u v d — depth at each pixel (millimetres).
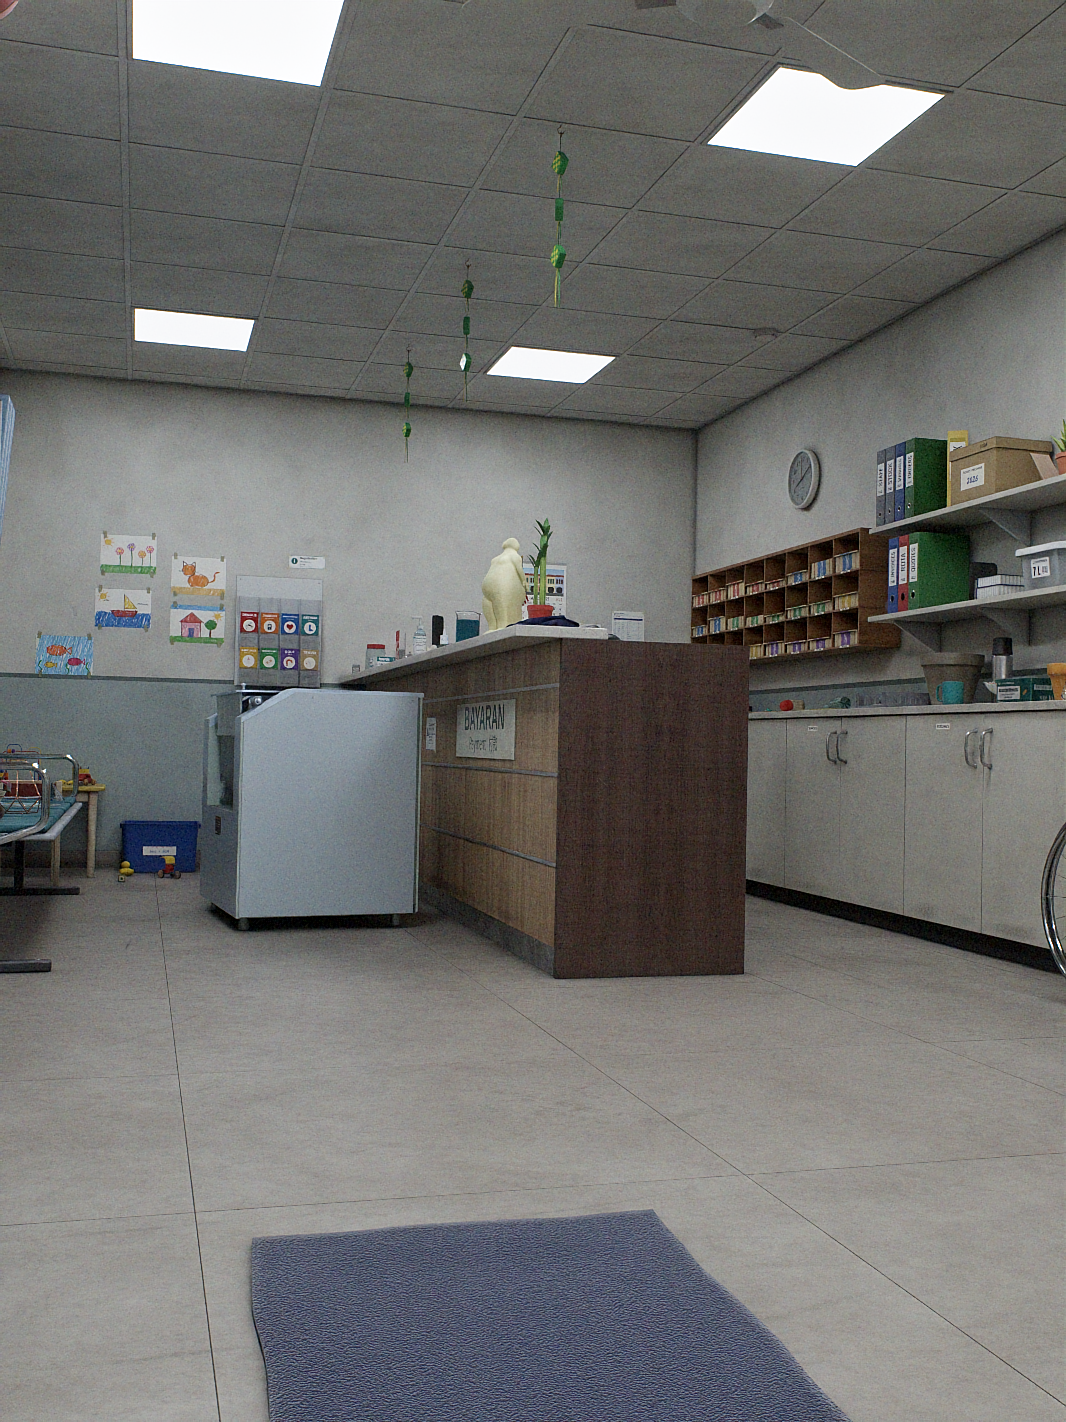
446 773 5897
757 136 4498
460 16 3810
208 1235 2009
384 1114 2684
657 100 4279
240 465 7898
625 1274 1868
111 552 7696
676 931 4400
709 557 8422
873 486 6549
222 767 5777
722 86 4180
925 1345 1687
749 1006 3901
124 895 6315
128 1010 3654
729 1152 2480
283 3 3748
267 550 7930
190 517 7817
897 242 5423
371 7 3773
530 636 4294
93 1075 2945
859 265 5688
